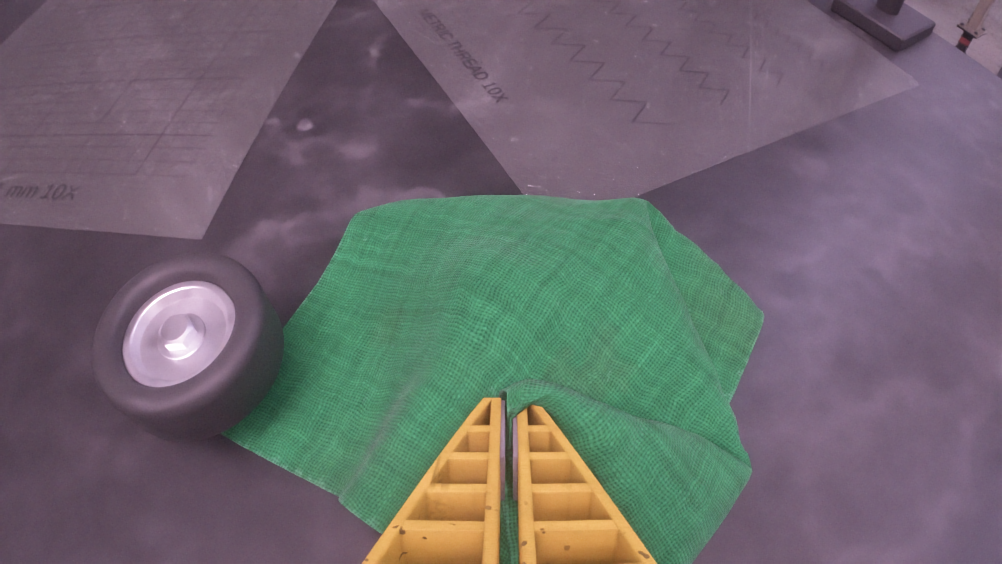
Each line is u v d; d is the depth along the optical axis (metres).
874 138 0.293
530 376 0.187
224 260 0.183
